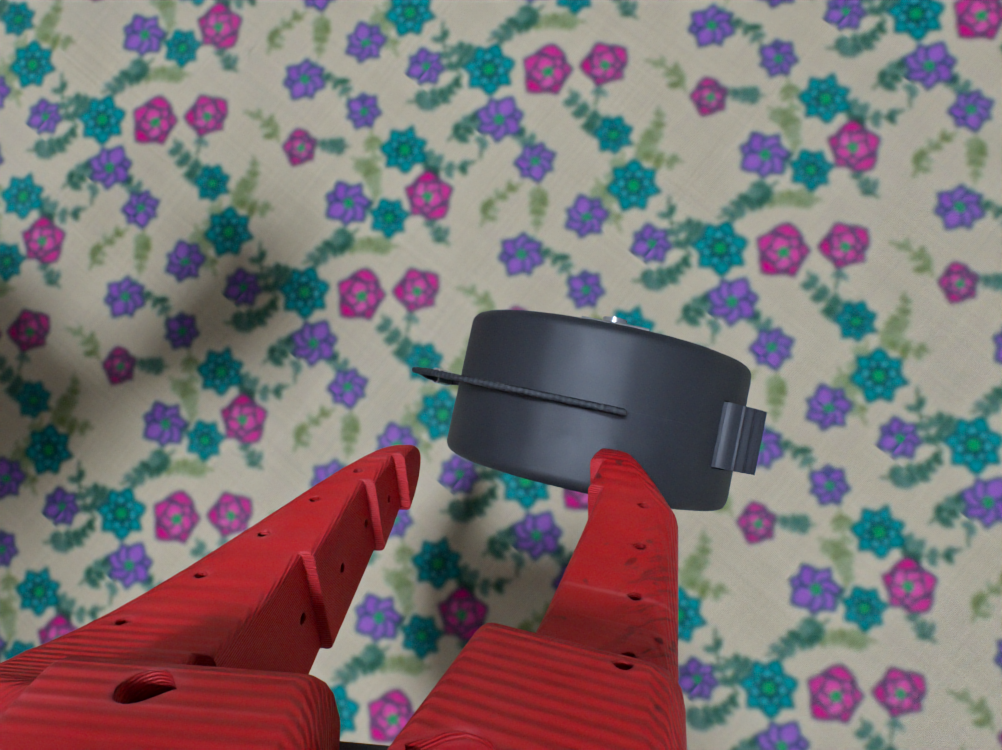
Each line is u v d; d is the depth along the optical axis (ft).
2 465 0.657
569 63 0.632
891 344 0.592
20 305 0.665
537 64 0.635
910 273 0.594
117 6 0.676
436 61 0.643
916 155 0.600
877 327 0.594
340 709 0.614
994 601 0.572
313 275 0.641
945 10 0.605
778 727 0.581
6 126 0.679
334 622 0.294
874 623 0.579
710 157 0.615
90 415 0.652
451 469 0.619
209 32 0.666
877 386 0.591
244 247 0.649
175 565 0.636
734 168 0.613
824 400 0.594
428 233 0.634
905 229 0.597
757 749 0.581
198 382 0.645
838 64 0.610
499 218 0.629
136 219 0.660
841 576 0.584
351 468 0.344
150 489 0.643
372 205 0.640
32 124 0.676
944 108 0.600
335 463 0.628
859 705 0.576
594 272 0.618
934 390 0.586
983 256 0.589
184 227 0.655
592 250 0.620
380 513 0.340
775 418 0.596
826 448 0.591
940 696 0.571
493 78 0.638
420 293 0.631
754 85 0.616
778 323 0.601
